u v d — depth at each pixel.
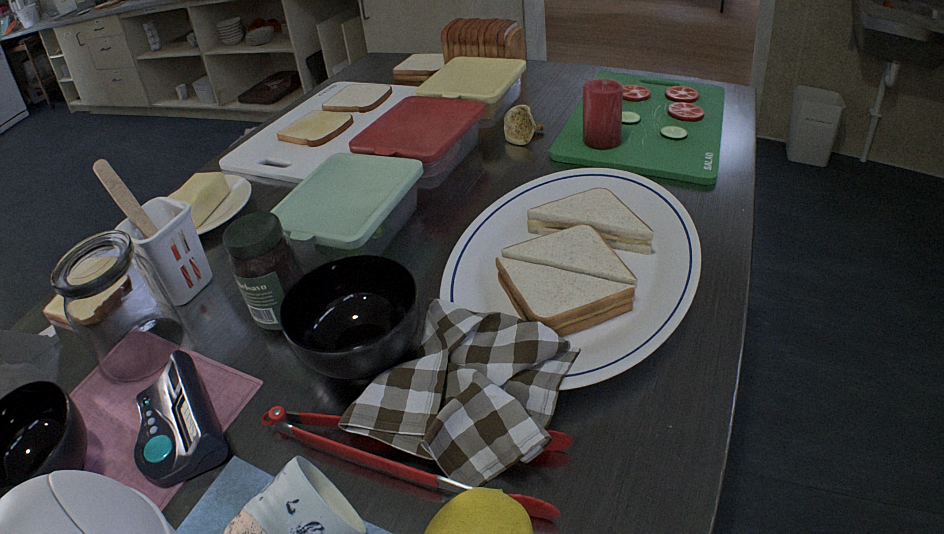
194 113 3.618
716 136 0.817
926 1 1.796
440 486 0.432
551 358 0.513
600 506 0.414
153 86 3.678
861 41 1.927
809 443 1.335
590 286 0.549
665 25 4.145
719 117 0.867
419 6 2.371
